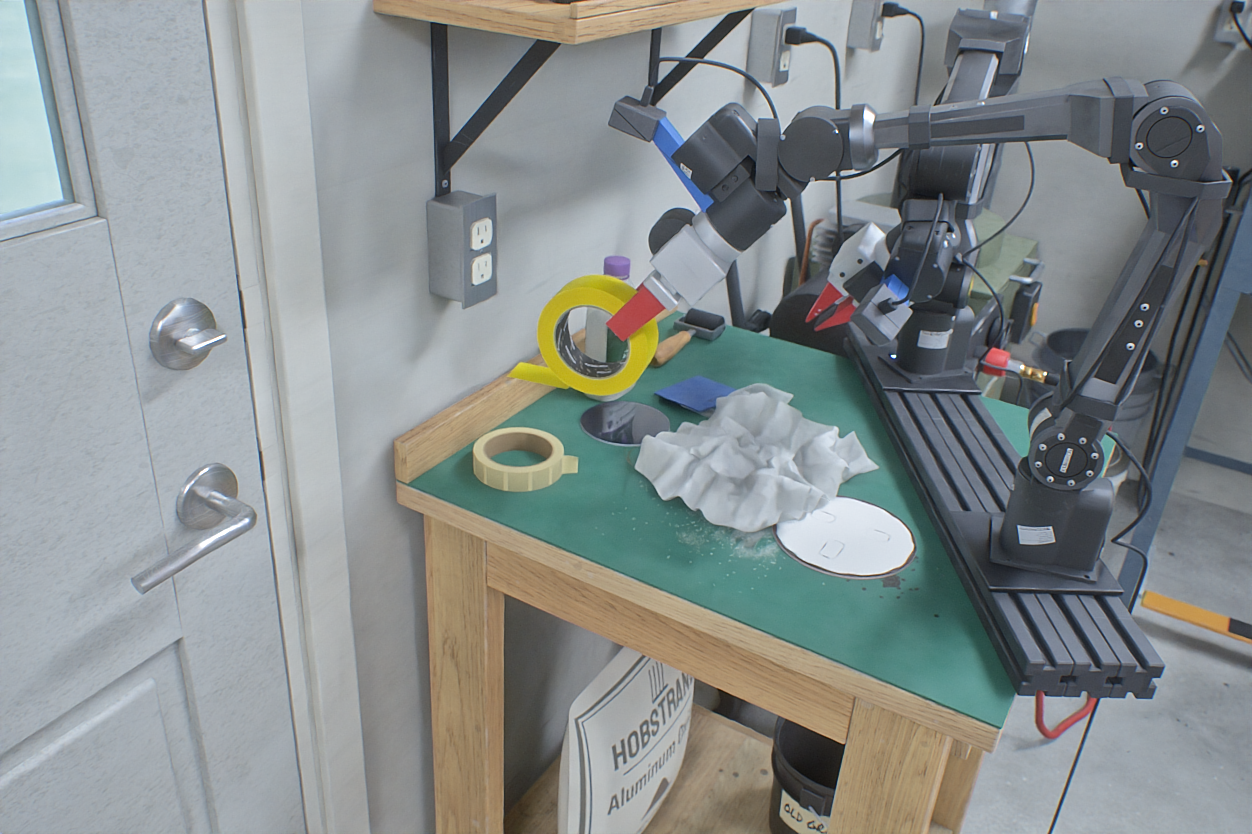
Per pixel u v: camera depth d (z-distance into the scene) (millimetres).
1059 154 2741
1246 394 2730
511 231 1245
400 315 1115
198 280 877
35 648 845
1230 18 2396
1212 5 2448
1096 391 913
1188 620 2282
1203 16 2465
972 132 861
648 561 1056
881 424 1338
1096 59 2614
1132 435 2704
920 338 1334
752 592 1021
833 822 1061
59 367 792
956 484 1141
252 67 847
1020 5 2122
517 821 1626
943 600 1027
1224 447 2808
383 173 1030
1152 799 1944
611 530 1100
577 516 1119
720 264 960
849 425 1331
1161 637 2358
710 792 1697
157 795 1017
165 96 801
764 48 1640
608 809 1374
